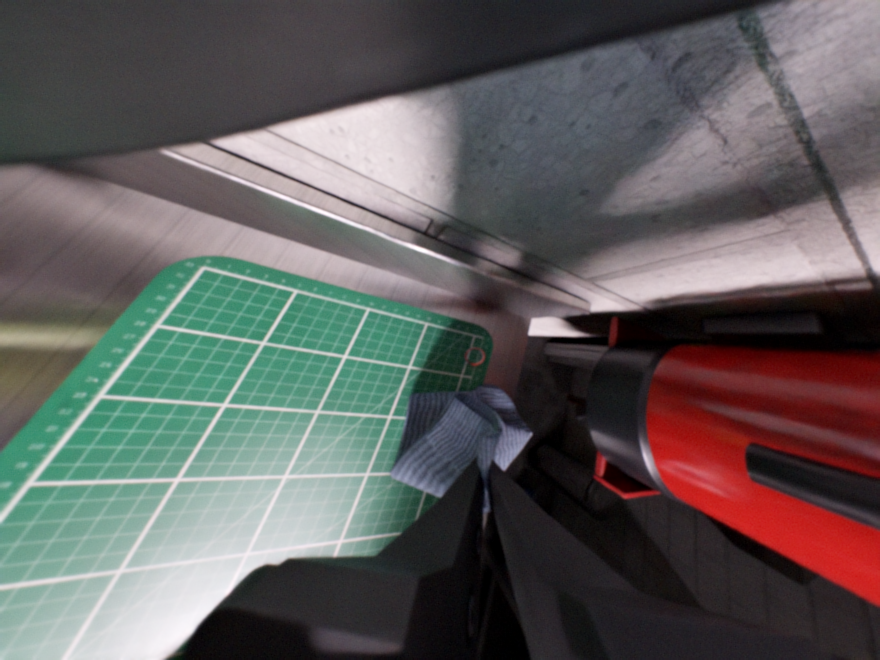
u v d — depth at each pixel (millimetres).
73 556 85
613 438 129
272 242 131
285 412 120
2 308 88
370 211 103
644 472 119
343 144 68
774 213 61
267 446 114
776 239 70
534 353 1381
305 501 118
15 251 92
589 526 1072
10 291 90
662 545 850
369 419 136
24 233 93
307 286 133
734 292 108
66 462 88
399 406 145
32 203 96
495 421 94
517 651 853
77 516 87
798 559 83
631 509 968
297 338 127
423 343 159
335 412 129
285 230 118
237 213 109
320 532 118
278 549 110
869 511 55
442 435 102
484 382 178
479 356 177
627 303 151
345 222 96
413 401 140
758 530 87
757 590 657
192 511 100
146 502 95
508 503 55
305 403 124
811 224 62
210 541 101
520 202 77
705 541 770
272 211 99
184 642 94
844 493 59
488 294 159
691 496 105
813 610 583
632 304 151
